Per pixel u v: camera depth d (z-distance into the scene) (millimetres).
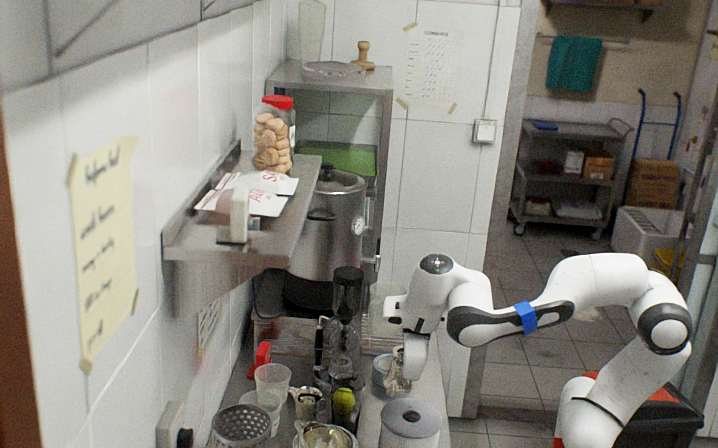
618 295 1423
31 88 698
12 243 684
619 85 5393
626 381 1512
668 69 5336
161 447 1253
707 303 3045
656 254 4587
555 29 5260
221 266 1261
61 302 807
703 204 2922
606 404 1528
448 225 2865
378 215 2309
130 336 1065
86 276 872
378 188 2275
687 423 2545
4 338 683
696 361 3103
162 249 1199
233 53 1668
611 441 1518
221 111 1583
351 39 2610
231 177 1493
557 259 5016
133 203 1032
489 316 1413
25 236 709
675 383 3245
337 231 1981
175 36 1181
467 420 3188
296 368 2017
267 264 1192
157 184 1143
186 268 1265
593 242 5377
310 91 2686
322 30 2436
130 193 1011
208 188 1450
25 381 733
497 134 2720
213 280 1272
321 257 2002
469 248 2898
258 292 2386
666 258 4655
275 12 2283
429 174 2789
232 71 1672
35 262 735
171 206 1235
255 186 1439
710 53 5101
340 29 2598
